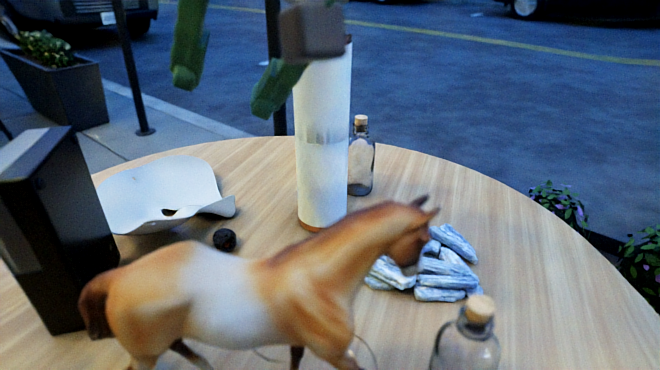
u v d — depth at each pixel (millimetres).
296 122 383
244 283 201
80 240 305
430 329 325
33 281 281
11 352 301
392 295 357
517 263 397
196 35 259
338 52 175
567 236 436
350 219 201
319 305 200
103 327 237
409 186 527
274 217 460
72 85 2430
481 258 403
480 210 479
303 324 203
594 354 304
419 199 217
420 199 217
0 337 313
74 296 296
